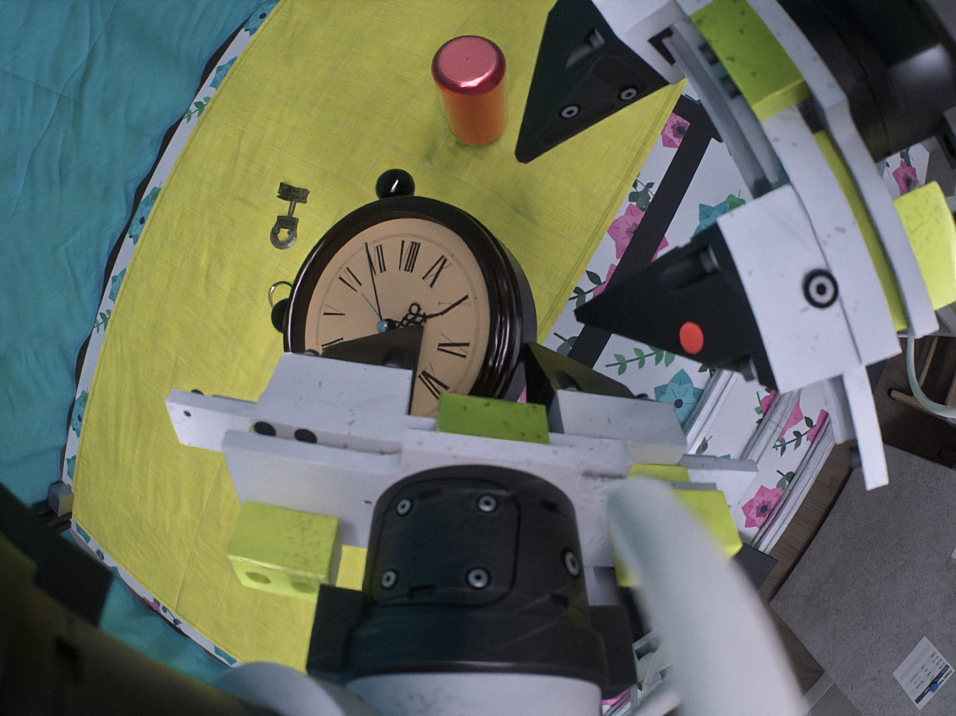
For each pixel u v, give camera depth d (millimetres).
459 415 121
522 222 479
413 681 71
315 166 487
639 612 424
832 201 78
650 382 484
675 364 482
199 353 510
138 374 519
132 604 537
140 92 400
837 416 94
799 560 1371
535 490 111
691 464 149
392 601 88
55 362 481
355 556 516
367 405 133
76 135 347
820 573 1188
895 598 824
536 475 115
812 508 1356
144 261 507
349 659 81
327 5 471
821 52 67
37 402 449
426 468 114
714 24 79
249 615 535
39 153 313
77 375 715
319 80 479
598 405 150
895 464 1096
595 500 123
